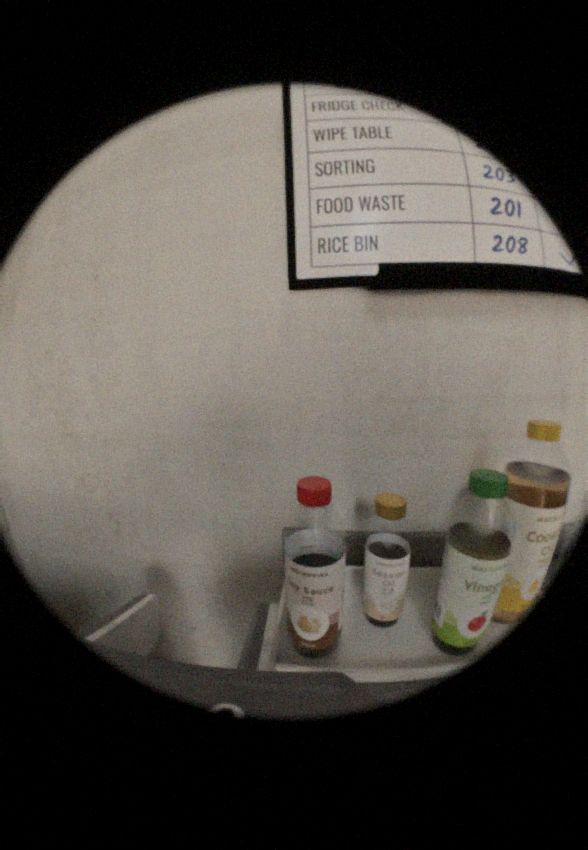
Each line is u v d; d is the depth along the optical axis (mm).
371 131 326
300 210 358
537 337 345
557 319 336
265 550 453
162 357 428
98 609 546
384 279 315
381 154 330
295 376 402
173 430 444
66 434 480
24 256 442
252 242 383
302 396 405
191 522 465
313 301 383
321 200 352
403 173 331
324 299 381
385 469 404
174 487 460
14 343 472
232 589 476
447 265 284
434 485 397
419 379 378
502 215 319
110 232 410
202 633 506
